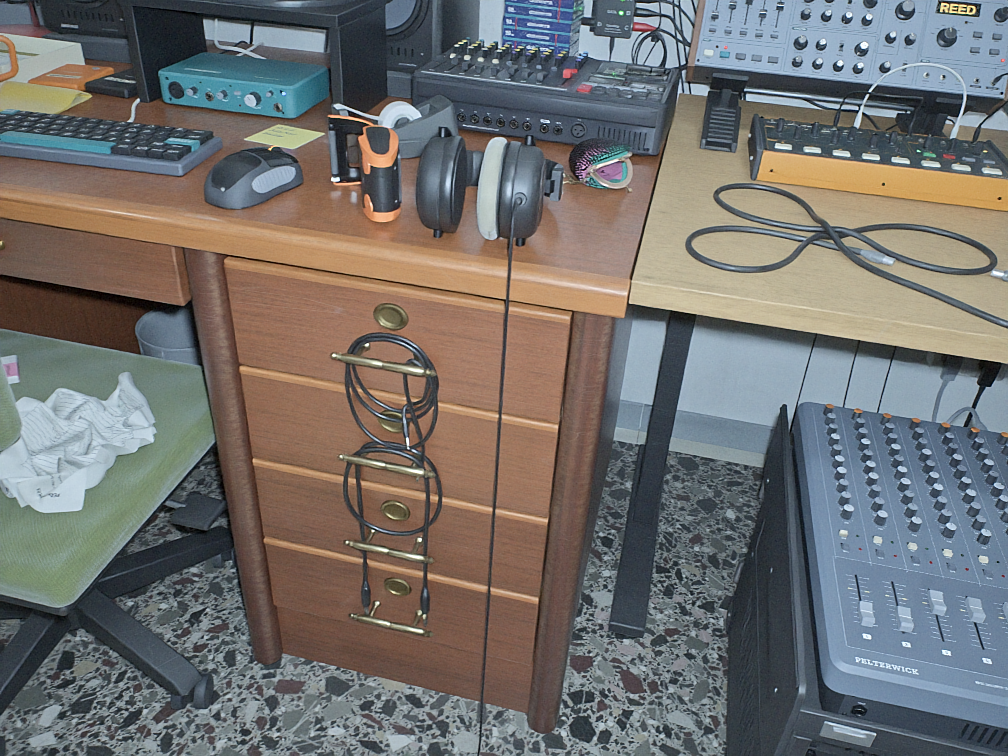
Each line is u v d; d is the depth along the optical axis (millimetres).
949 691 722
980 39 1106
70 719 1214
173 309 1745
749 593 1184
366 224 900
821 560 845
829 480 949
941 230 956
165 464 1064
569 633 1127
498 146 821
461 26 1350
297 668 1307
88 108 1185
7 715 1214
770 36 1152
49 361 1240
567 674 1325
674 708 1283
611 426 1509
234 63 1249
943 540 876
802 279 844
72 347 1273
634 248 886
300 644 1304
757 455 1821
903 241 940
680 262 863
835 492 932
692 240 899
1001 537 885
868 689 740
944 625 780
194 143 1016
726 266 847
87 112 1170
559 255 861
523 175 812
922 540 874
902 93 1141
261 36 1607
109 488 1016
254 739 1204
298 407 1026
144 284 980
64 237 971
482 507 1043
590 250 875
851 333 795
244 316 970
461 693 1273
